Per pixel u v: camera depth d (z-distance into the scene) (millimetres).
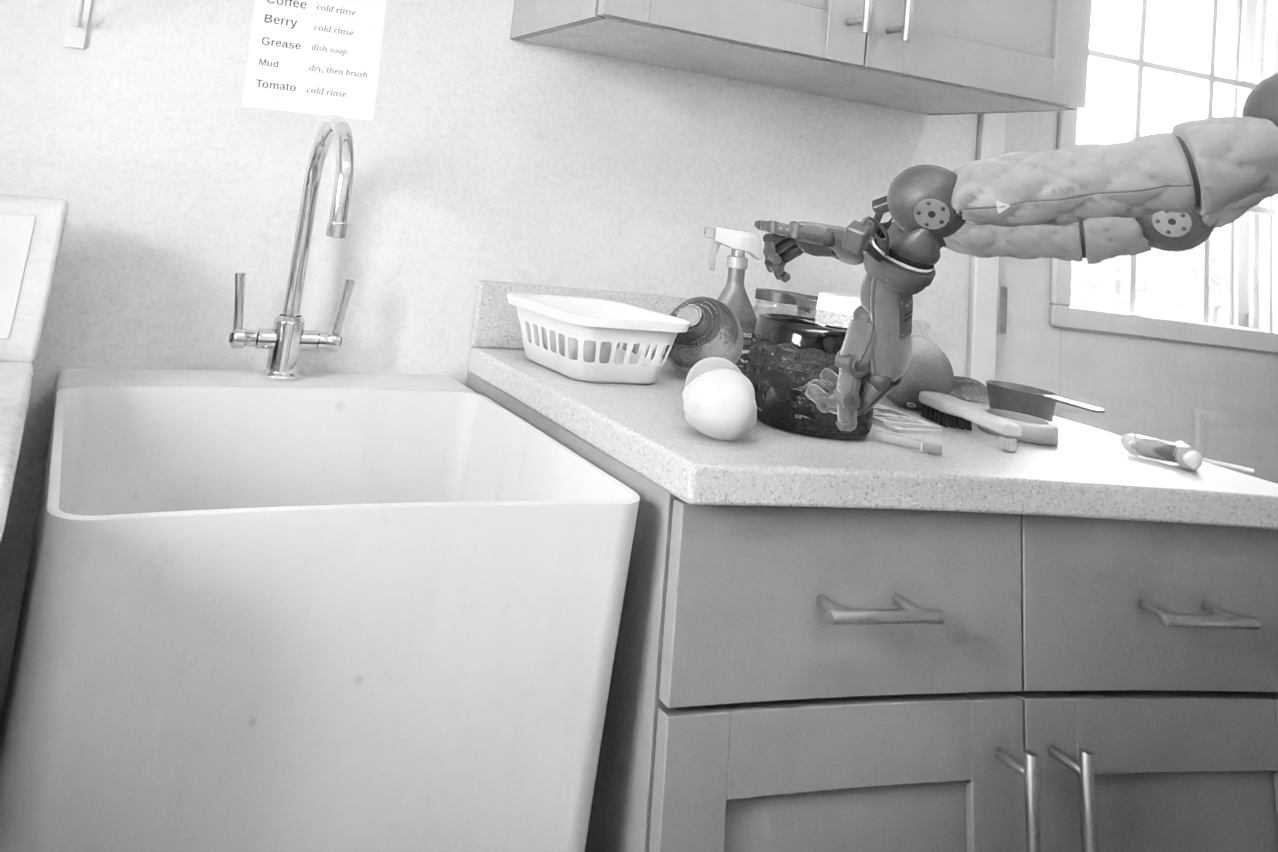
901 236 991
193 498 1291
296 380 1398
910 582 1123
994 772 1146
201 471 1298
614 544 999
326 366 1492
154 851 841
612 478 1085
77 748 818
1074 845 1179
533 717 965
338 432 1370
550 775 971
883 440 1243
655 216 1730
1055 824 1172
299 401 1354
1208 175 899
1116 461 1368
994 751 1148
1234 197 907
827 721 1069
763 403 1241
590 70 1698
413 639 920
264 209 1469
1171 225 1382
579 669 983
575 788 981
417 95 1572
